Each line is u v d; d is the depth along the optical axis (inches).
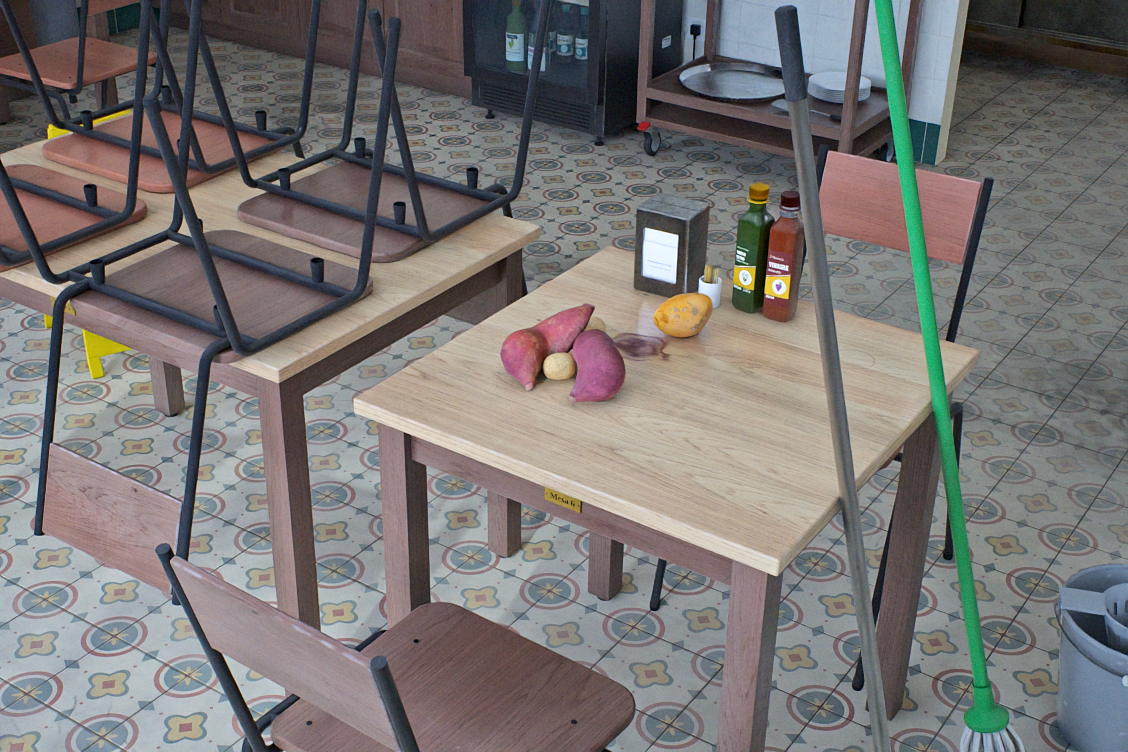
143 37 102.23
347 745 76.36
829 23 204.74
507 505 118.35
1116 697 98.31
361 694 62.46
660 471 79.32
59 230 104.34
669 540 78.10
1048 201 193.28
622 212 187.71
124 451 135.32
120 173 114.26
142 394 144.60
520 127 215.51
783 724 104.79
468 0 208.27
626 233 181.79
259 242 103.17
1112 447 138.98
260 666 67.84
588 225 183.80
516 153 205.93
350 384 147.08
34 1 222.73
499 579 119.15
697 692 107.59
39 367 149.06
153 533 92.17
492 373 88.65
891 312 163.55
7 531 123.96
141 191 113.16
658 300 97.93
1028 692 108.33
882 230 113.22
